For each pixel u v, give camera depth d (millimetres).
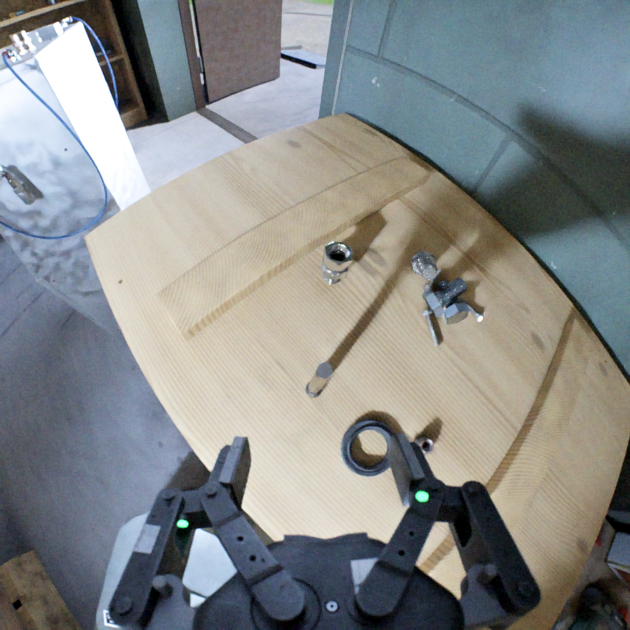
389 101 441
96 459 664
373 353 283
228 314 282
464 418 265
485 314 320
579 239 325
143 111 1371
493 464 245
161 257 300
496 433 260
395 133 490
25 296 836
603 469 246
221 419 240
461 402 272
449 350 294
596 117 201
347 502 222
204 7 915
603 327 356
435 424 260
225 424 239
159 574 57
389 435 243
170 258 301
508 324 320
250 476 223
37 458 609
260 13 1175
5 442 595
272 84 1759
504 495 212
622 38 124
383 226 355
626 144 190
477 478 238
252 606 52
